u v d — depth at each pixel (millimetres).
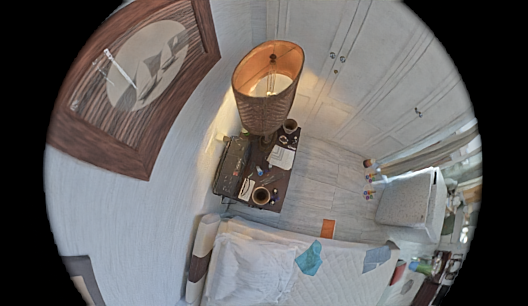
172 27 149
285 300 748
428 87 263
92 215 116
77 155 64
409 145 893
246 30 500
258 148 1004
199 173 666
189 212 643
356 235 1357
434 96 261
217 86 548
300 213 1441
